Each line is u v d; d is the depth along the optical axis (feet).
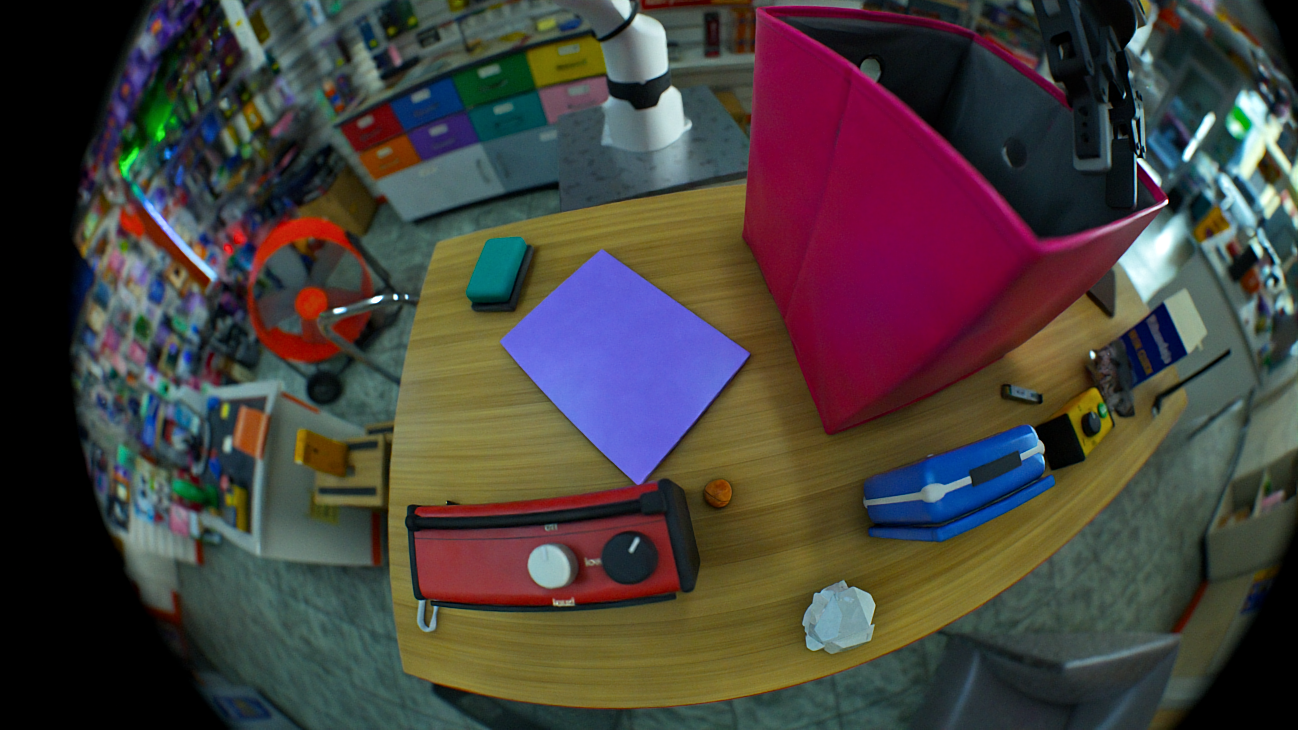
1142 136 0.356
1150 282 4.905
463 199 5.788
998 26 9.086
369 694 1.626
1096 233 0.311
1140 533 2.293
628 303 1.318
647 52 1.651
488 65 3.965
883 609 0.765
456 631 0.707
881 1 10.353
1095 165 0.352
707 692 0.662
